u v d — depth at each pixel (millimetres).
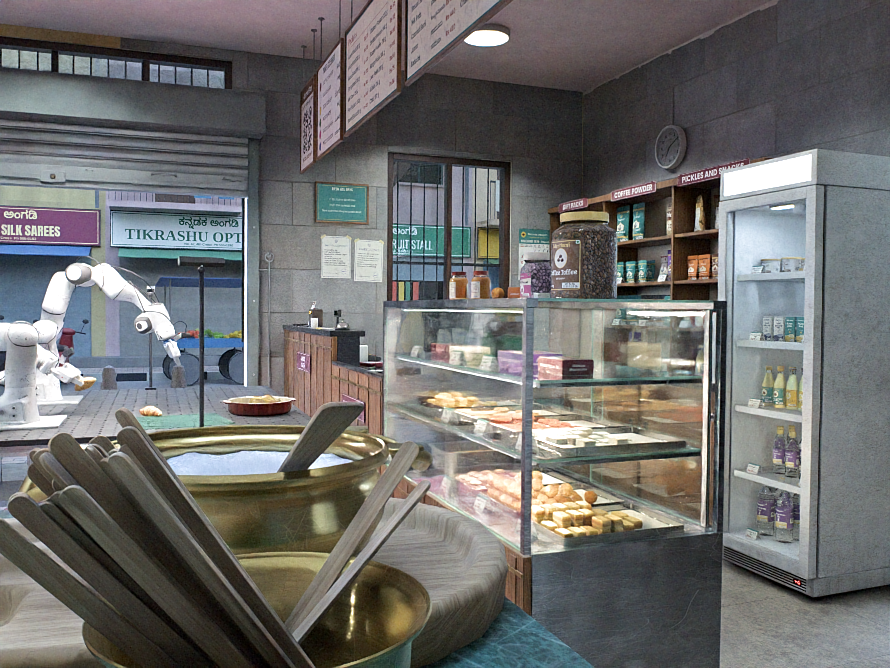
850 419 3411
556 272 2283
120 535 168
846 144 3919
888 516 3510
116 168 5050
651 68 5431
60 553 177
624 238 5355
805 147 4170
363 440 404
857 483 3436
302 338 4850
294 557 237
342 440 413
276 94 5422
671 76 5225
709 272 4637
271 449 424
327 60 4532
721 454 2264
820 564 3372
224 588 180
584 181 6263
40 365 3344
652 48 5213
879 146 3741
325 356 4242
